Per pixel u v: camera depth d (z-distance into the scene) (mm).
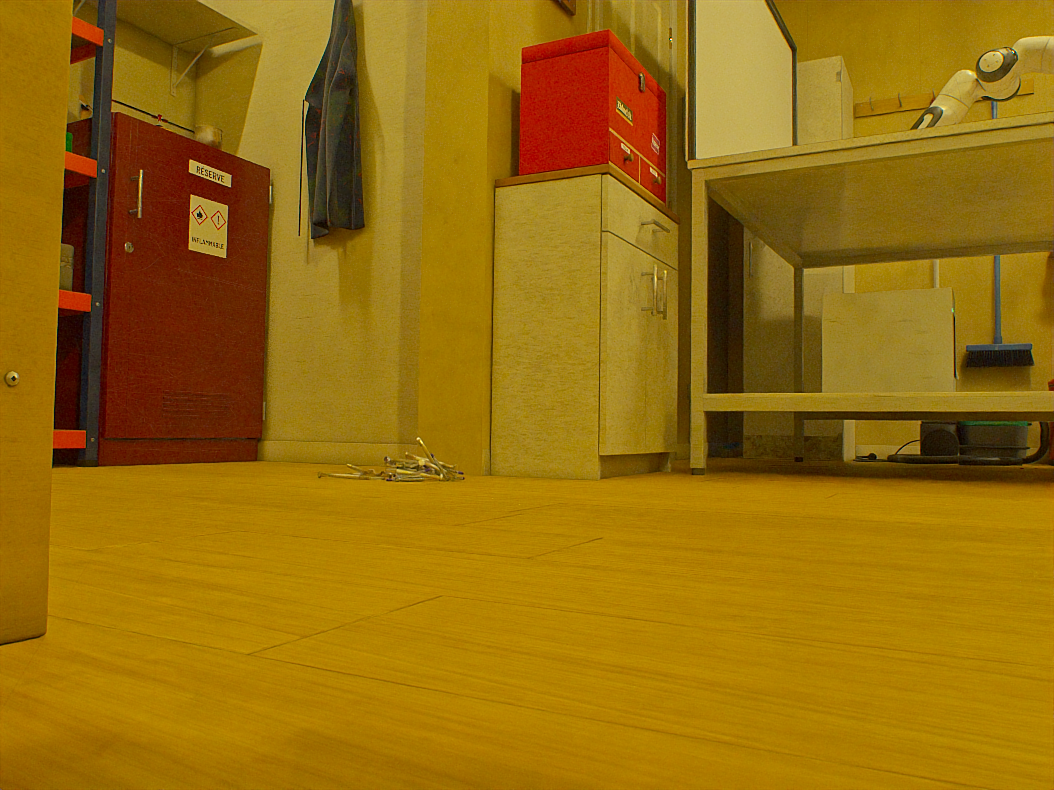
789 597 632
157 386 2487
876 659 459
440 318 2276
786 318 3909
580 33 2781
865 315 2457
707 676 425
